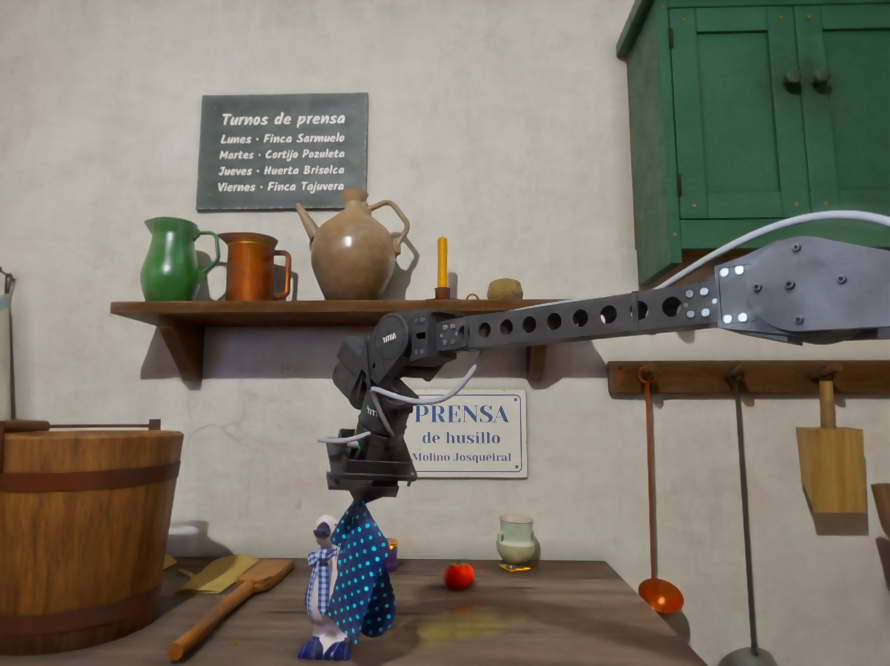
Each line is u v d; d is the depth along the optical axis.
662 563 1.316
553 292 1.406
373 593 0.755
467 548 1.336
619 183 1.436
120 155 1.492
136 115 1.504
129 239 1.461
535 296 1.407
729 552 1.314
